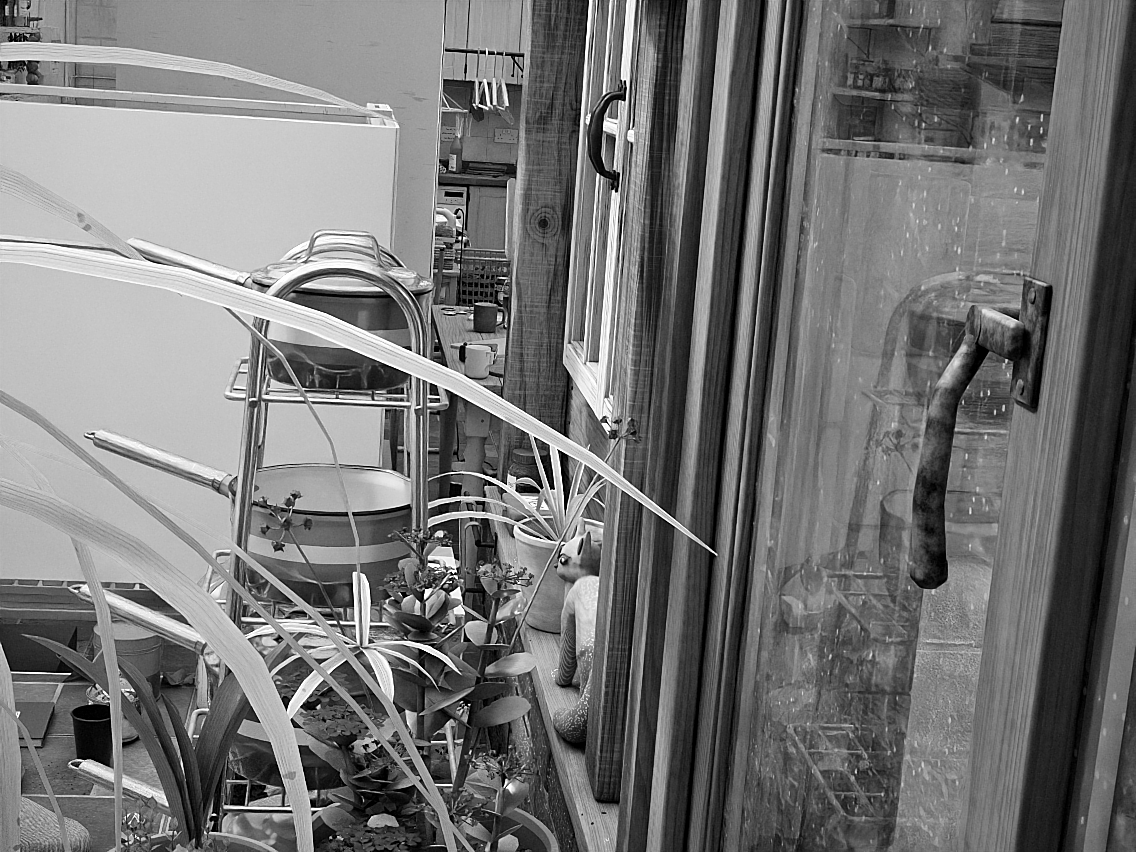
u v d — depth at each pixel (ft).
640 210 5.564
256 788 7.579
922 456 2.420
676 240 4.501
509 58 35.610
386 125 9.919
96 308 9.727
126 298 9.734
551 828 6.807
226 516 10.060
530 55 9.254
